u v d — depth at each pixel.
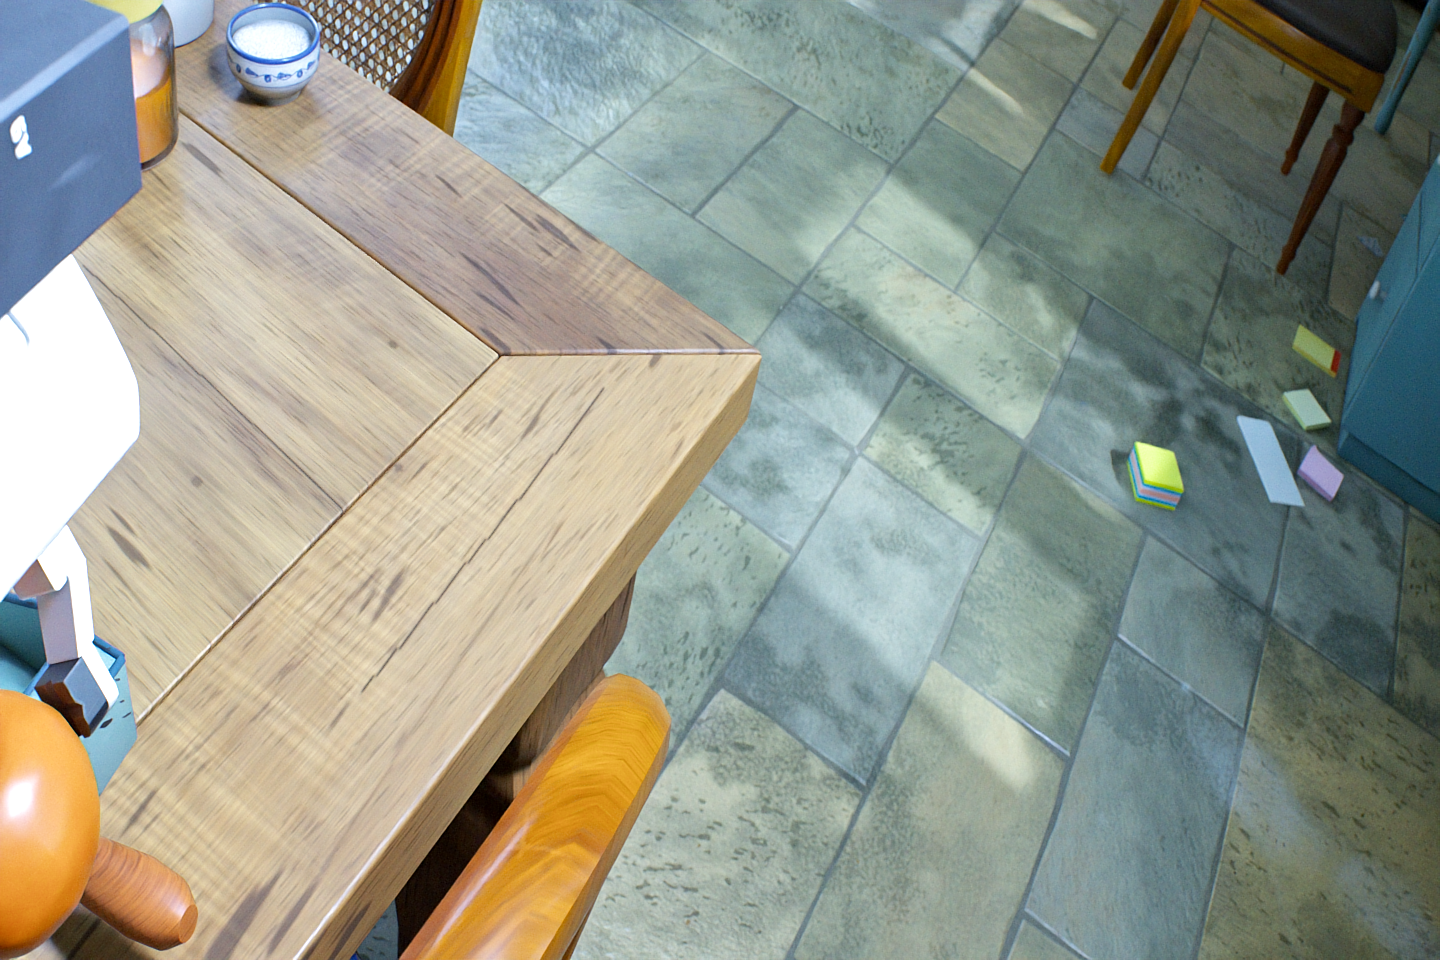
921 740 1.643
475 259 0.770
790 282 2.202
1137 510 2.023
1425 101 3.460
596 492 0.672
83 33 0.221
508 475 0.666
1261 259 2.633
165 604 0.570
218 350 0.678
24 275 0.217
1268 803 1.694
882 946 1.444
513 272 0.770
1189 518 2.040
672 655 1.646
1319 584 2.009
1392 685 1.898
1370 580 2.044
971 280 2.325
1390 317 2.129
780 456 1.922
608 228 2.185
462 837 0.895
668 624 1.676
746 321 2.105
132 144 0.240
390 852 0.528
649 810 1.495
